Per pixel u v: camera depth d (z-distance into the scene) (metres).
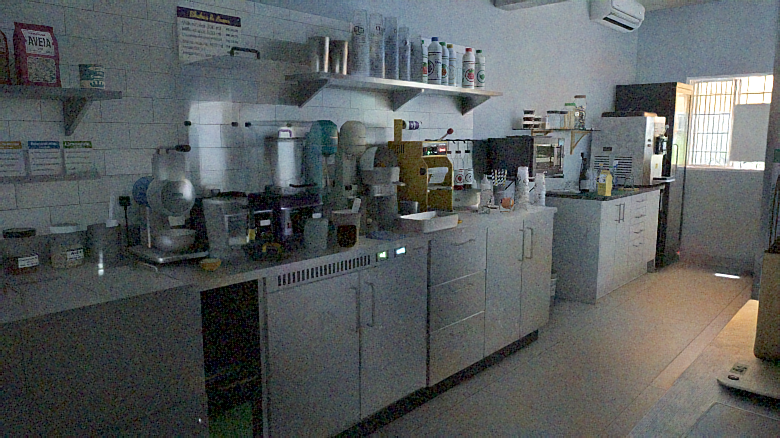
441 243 2.736
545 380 3.152
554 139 4.070
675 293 4.905
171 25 2.276
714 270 5.752
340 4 2.940
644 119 5.069
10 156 1.897
